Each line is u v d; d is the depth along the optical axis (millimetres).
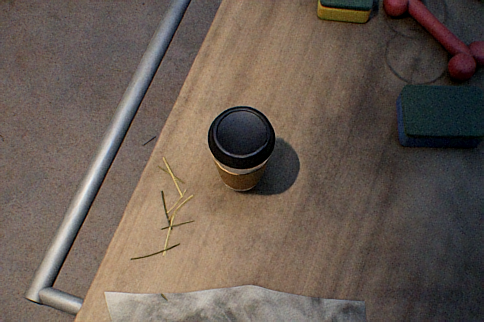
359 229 669
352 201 680
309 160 693
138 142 1582
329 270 652
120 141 766
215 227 661
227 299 635
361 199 681
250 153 572
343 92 724
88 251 1481
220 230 660
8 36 1664
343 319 634
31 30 1674
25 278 1451
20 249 1473
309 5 762
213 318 625
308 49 741
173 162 683
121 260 643
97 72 1643
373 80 732
